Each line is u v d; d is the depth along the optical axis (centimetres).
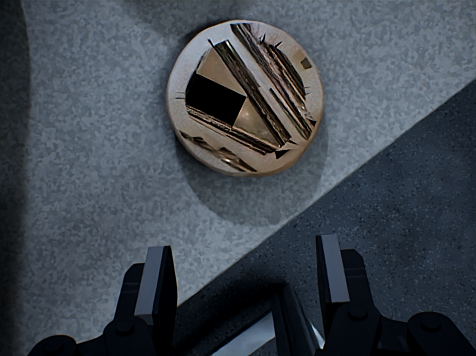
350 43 37.0
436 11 37.0
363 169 127.9
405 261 127.8
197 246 37.1
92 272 37.1
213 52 35.6
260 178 37.1
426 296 127.8
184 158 37.1
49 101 37.2
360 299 21.2
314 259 127.9
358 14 37.0
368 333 19.2
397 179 127.8
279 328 96.2
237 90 35.5
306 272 128.0
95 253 37.1
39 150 37.2
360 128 37.0
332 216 127.9
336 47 37.0
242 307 128.0
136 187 37.1
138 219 37.1
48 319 37.1
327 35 37.0
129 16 37.1
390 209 127.8
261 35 35.7
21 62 37.2
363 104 37.0
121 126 37.1
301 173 37.0
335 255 22.5
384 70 37.0
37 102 37.2
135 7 37.1
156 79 37.1
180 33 37.1
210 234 37.1
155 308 21.0
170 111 35.5
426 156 127.8
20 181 37.2
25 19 37.2
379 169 127.9
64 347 19.7
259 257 128.0
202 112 35.5
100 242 37.1
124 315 21.5
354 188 127.9
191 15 37.1
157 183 37.1
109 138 37.1
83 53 37.2
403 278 127.8
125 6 37.1
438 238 127.8
